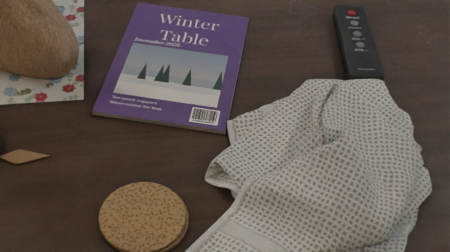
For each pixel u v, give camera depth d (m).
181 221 0.697
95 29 0.938
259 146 0.773
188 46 0.913
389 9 1.013
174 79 0.862
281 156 0.760
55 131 0.793
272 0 1.013
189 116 0.815
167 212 0.704
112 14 0.965
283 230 0.693
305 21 0.979
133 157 0.770
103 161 0.763
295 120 0.794
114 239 0.676
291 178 0.703
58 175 0.745
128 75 0.863
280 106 0.813
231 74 0.876
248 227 0.700
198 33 0.935
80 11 0.964
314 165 0.703
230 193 0.740
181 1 0.998
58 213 0.708
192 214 0.717
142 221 0.694
